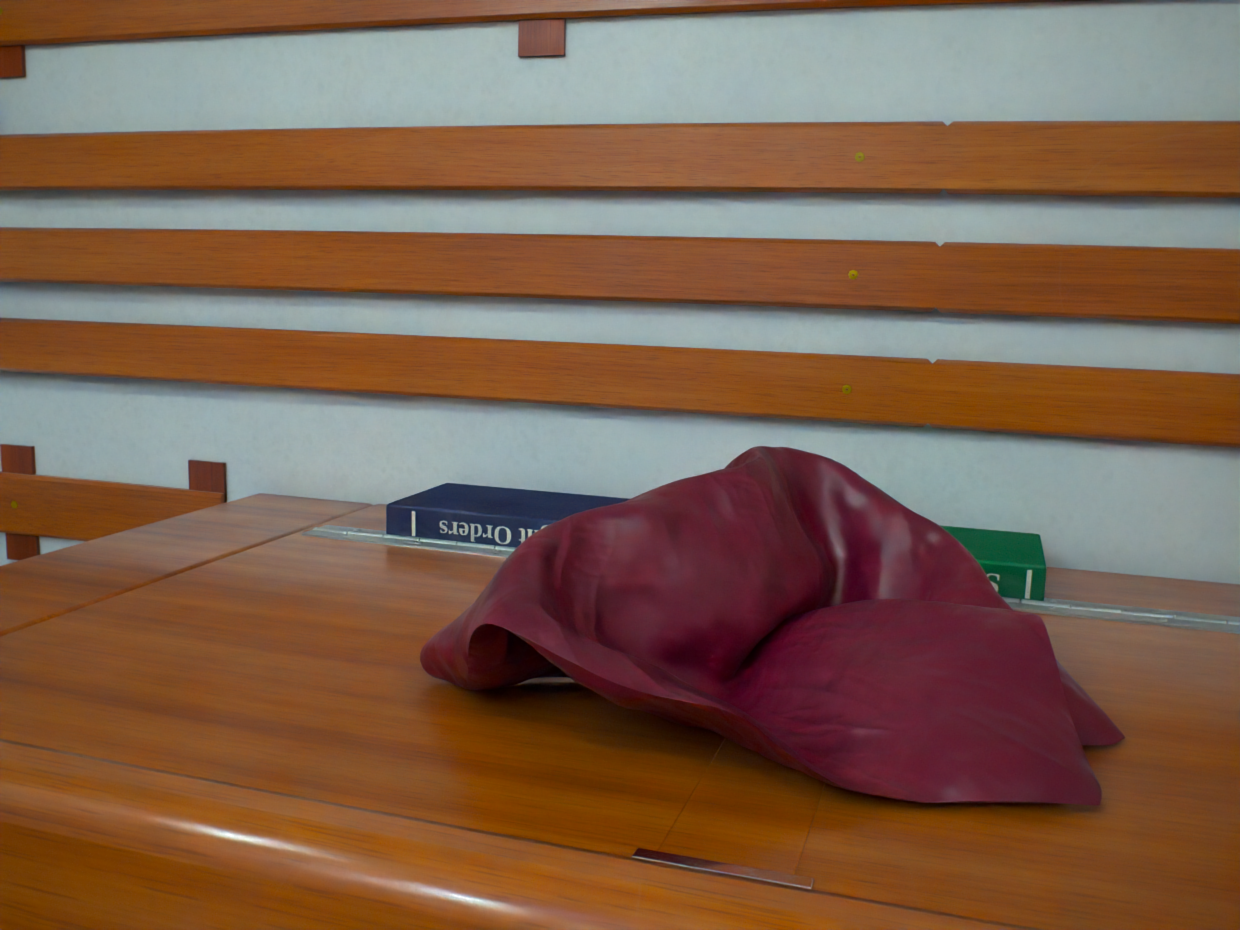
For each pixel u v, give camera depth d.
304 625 0.538
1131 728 0.438
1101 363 0.674
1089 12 0.650
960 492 0.709
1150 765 0.404
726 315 0.738
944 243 0.683
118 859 0.203
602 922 0.178
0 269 0.883
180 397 0.872
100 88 0.855
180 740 0.402
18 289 0.902
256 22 0.800
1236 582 0.669
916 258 0.687
